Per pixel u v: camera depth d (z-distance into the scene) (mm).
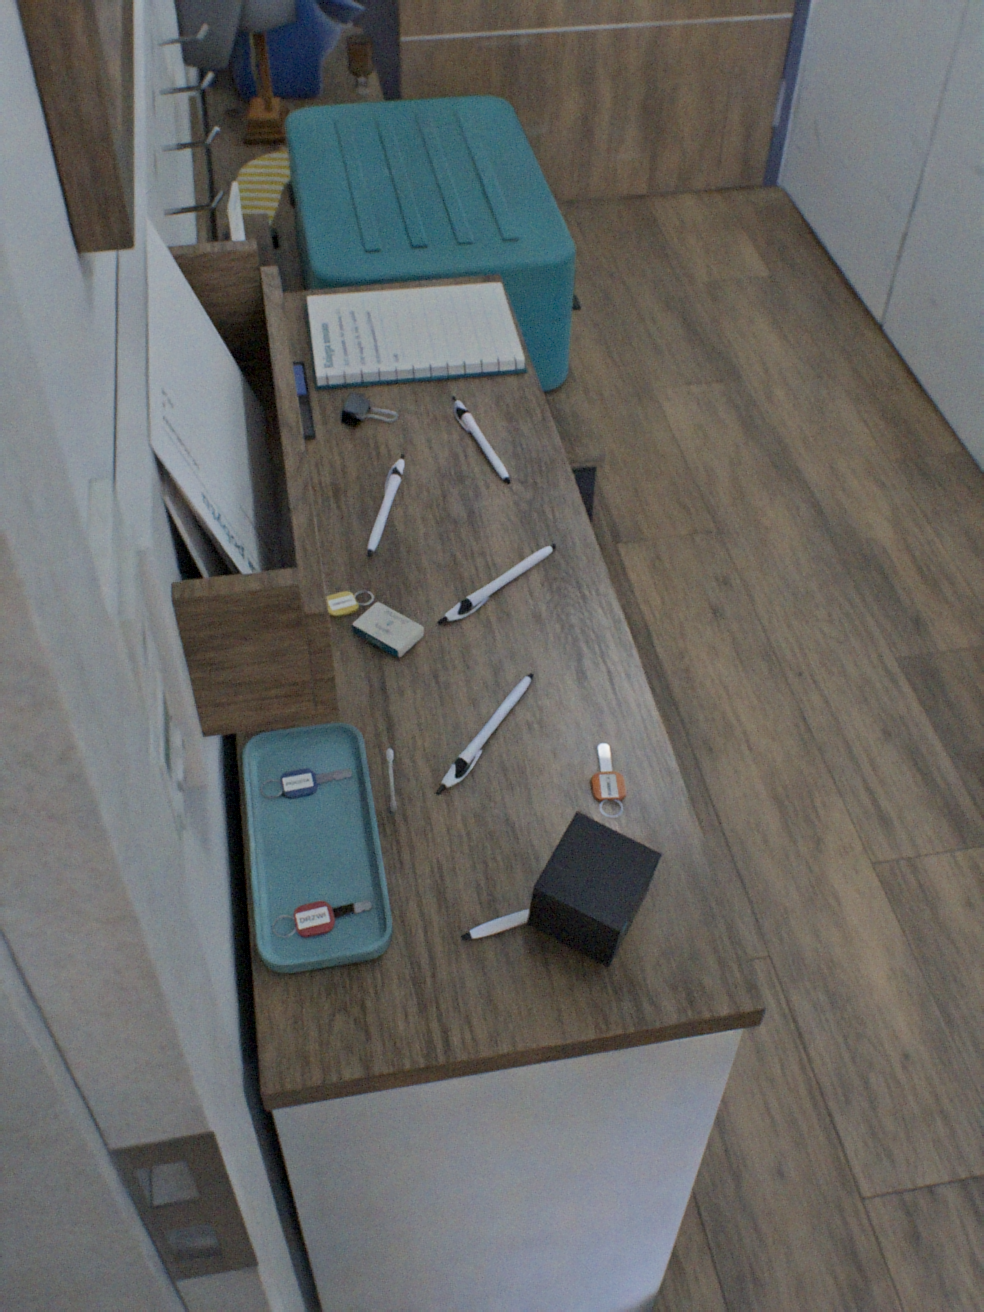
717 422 2635
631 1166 1001
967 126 2421
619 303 2934
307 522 666
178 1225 618
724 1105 1653
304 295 1422
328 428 1260
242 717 666
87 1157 525
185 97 1908
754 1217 1558
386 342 1338
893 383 2738
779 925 1834
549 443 1250
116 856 407
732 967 866
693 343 2829
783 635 2225
